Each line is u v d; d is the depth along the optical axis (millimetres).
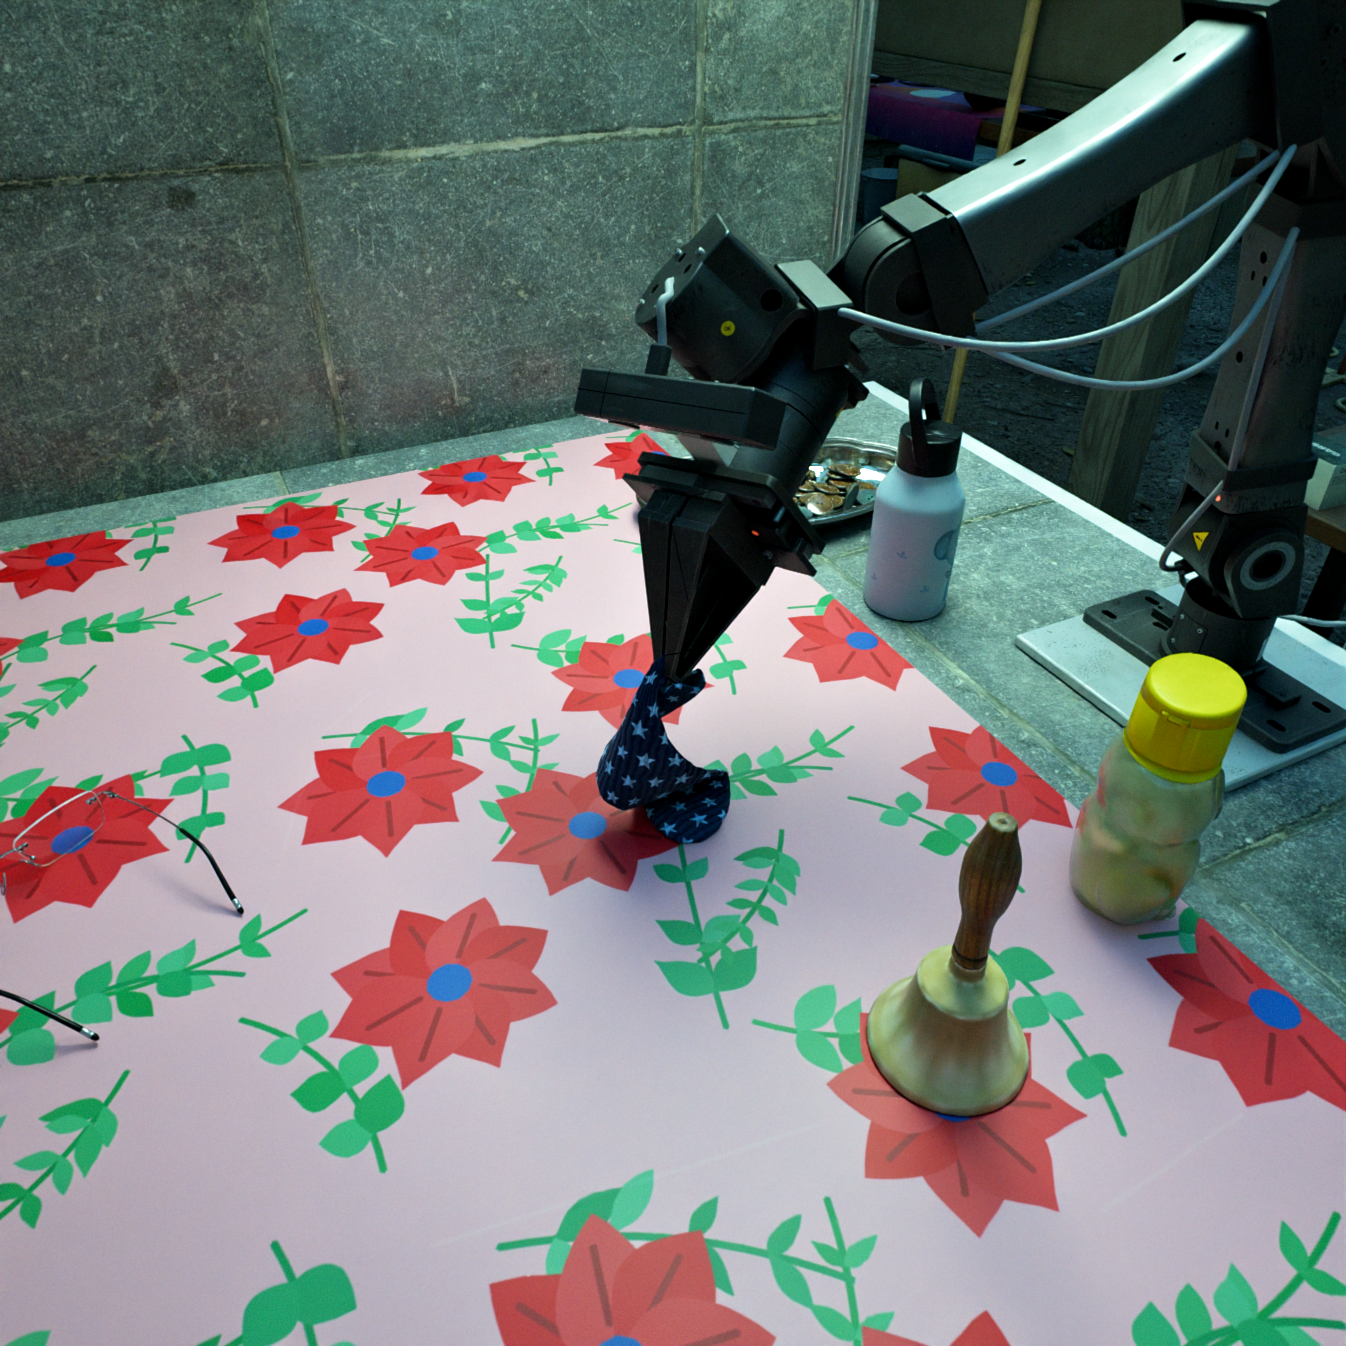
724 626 601
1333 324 603
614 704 764
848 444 1085
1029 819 670
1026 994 562
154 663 801
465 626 845
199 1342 423
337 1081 518
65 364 938
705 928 597
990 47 2096
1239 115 526
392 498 1027
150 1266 447
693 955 581
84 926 595
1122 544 965
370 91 930
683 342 565
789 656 815
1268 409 633
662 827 657
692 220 1133
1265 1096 515
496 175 1017
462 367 1106
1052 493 1055
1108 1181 480
